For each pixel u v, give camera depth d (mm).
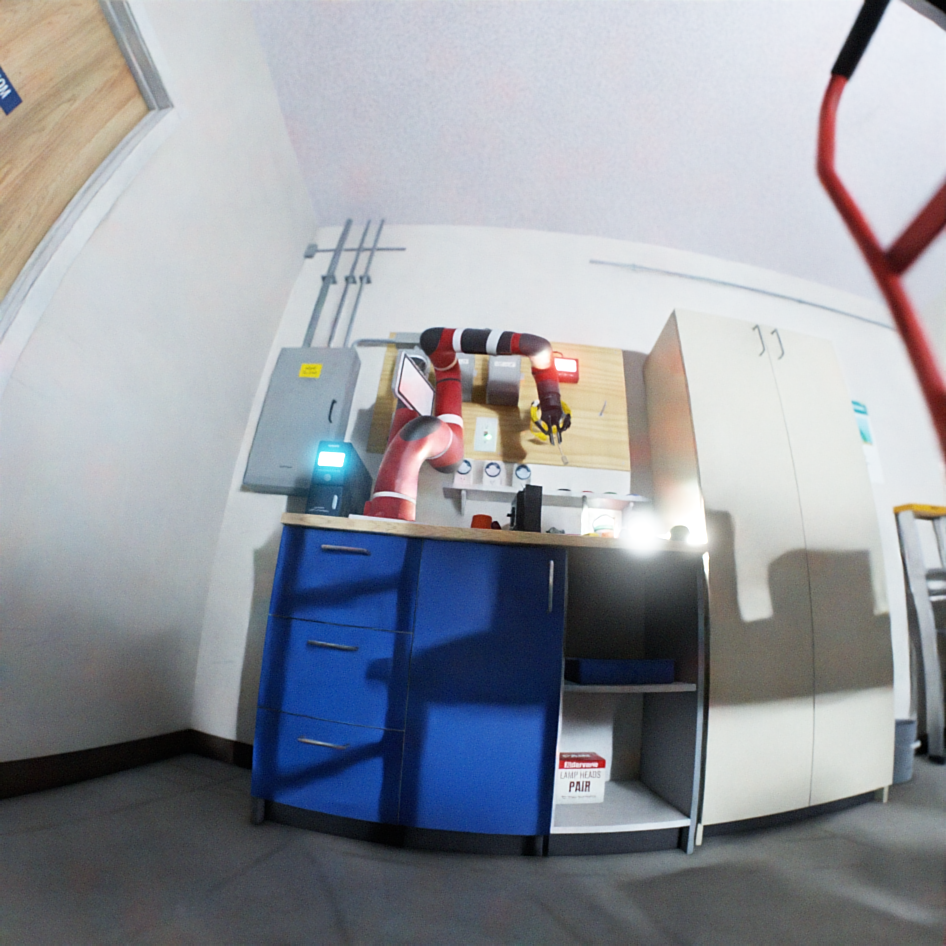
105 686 1011
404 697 1084
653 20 1150
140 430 1184
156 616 1286
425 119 1693
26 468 761
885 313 2237
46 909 349
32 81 516
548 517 1744
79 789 795
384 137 1784
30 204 663
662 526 1649
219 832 857
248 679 1512
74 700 879
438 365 1671
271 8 1126
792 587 1230
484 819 977
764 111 1398
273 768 1004
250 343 1812
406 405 1441
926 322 2153
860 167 1479
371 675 1101
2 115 484
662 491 1676
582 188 2003
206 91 1088
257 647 1555
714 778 1044
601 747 1441
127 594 1145
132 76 814
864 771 1012
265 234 1763
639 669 1181
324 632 1135
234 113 1286
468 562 1206
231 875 681
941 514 1660
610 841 1002
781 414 1442
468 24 1259
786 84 1245
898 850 668
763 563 1258
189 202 1205
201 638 1556
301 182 1990
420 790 1001
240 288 1654
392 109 1641
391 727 1056
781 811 993
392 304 2102
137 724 1131
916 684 1465
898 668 1499
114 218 901
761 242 2103
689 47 1223
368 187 2067
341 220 2278
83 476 957
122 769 1019
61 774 774
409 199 2145
